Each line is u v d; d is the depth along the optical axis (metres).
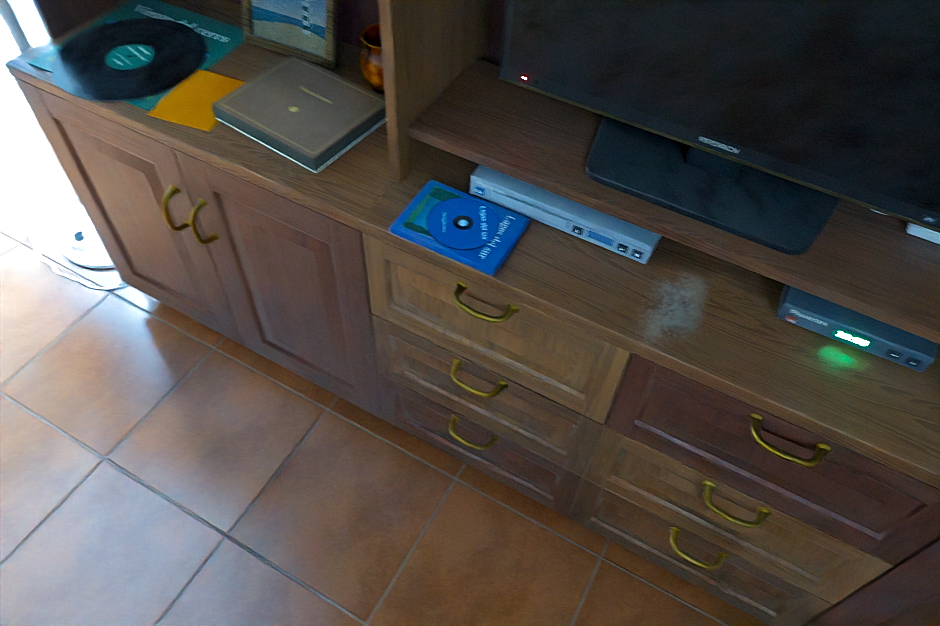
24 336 1.898
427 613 1.493
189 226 1.477
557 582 1.543
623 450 1.252
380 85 1.342
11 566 1.521
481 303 1.165
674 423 1.117
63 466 1.669
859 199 0.979
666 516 1.329
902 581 1.102
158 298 1.873
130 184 1.492
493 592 1.525
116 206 1.604
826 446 0.972
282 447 1.722
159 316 1.958
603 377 1.124
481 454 1.547
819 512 1.089
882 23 0.816
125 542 1.562
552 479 1.474
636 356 1.047
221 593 1.503
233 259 1.491
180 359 1.871
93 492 1.632
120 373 1.837
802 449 1.017
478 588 1.529
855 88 0.880
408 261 1.173
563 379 1.193
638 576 1.560
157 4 1.547
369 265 1.241
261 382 1.836
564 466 1.394
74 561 1.532
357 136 1.276
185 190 1.387
